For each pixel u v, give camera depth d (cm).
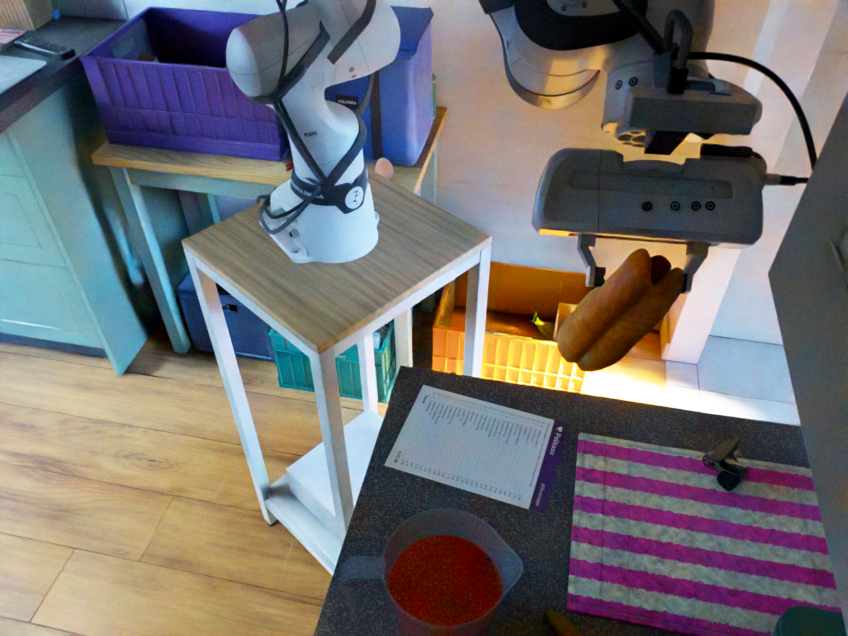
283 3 98.6
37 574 177.1
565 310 216.8
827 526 23.0
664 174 62.4
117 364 222.4
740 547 81.5
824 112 180.1
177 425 211.2
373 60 99.9
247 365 228.8
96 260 204.3
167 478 197.6
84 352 231.8
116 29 198.0
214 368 228.0
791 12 152.8
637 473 89.0
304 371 214.8
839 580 21.7
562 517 85.0
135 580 175.8
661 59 58.3
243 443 162.0
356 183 110.7
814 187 28.5
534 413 96.7
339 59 96.6
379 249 120.3
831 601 76.8
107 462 201.6
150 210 228.3
